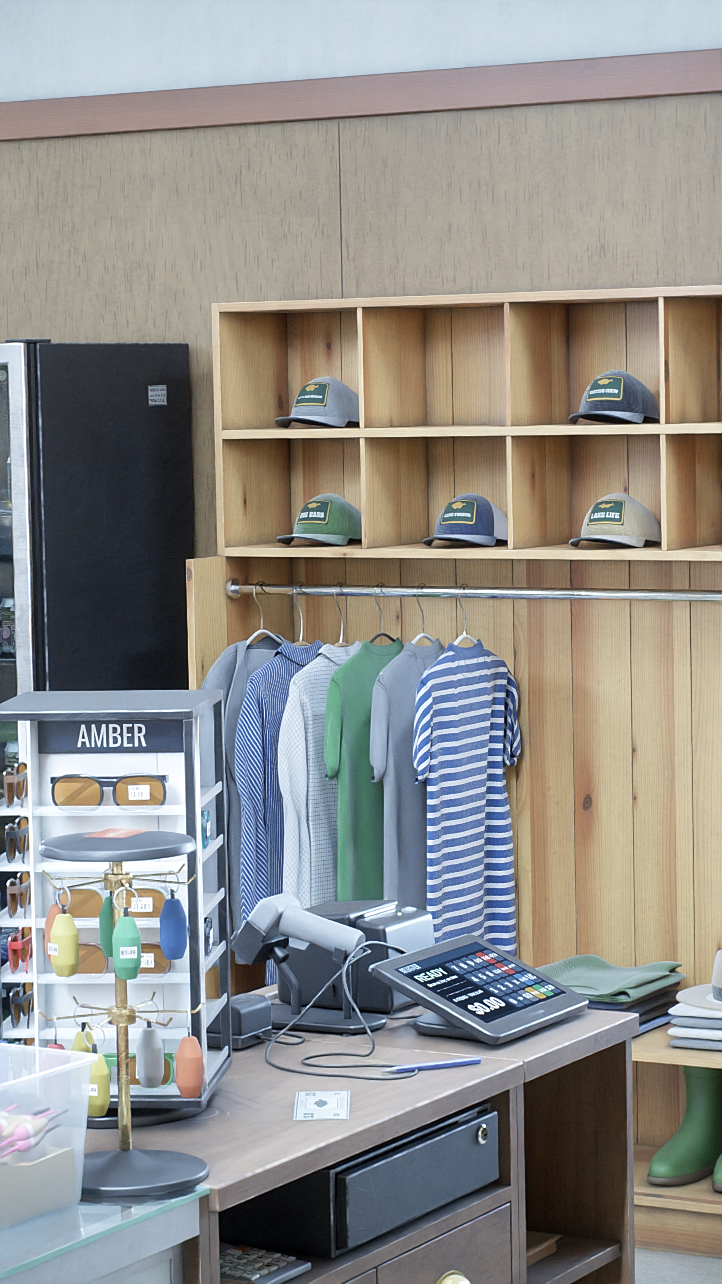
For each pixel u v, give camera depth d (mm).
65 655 7231
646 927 7185
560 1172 4610
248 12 7526
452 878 6998
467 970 4484
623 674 7166
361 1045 4372
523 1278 4286
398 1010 4607
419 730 6868
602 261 7131
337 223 7452
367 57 7381
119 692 4070
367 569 7466
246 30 7532
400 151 7357
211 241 7622
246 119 7529
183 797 3899
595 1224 4589
